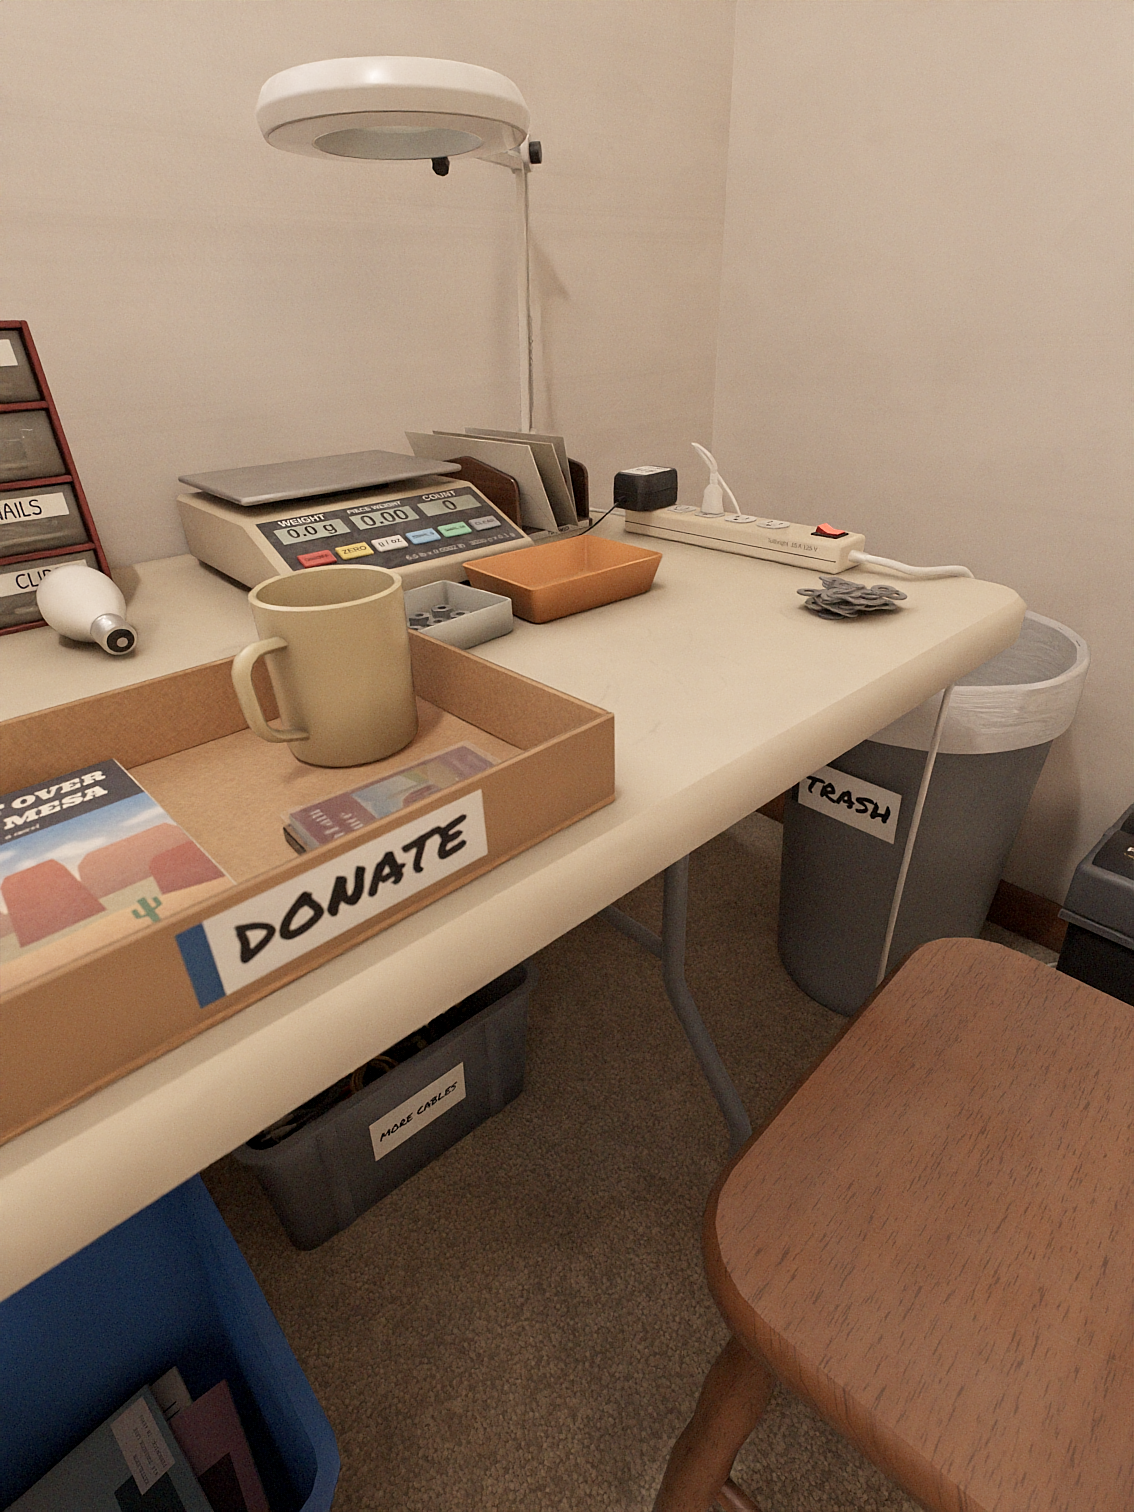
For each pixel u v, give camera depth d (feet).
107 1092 0.868
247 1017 0.954
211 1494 2.374
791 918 4.003
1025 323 3.461
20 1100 0.813
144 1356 2.647
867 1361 1.418
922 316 3.753
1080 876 3.068
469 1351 2.758
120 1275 2.502
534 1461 2.491
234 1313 2.319
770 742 1.518
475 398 3.665
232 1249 2.224
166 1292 2.635
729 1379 1.802
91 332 2.631
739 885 4.911
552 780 1.214
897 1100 1.872
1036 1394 1.371
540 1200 3.203
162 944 0.861
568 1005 4.110
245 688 1.280
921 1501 1.310
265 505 2.496
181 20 2.526
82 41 2.391
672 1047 3.845
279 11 2.686
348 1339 2.802
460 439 2.969
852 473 4.269
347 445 3.334
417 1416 2.605
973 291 3.565
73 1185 0.811
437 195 3.237
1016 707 2.908
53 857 1.129
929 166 3.531
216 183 2.724
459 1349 2.760
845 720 1.656
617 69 3.591
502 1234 3.099
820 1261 1.565
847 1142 1.783
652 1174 3.288
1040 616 3.502
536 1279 2.947
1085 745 3.869
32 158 2.401
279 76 1.773
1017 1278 1.529
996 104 3.286
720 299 4.501
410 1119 3.121
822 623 2.070
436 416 3.563
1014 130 3.270
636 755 1.485
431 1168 3.350
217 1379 2.706
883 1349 1.433
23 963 0.940
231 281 2.849
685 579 2.463
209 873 1.081
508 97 1.842
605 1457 2.492
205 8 2.555
